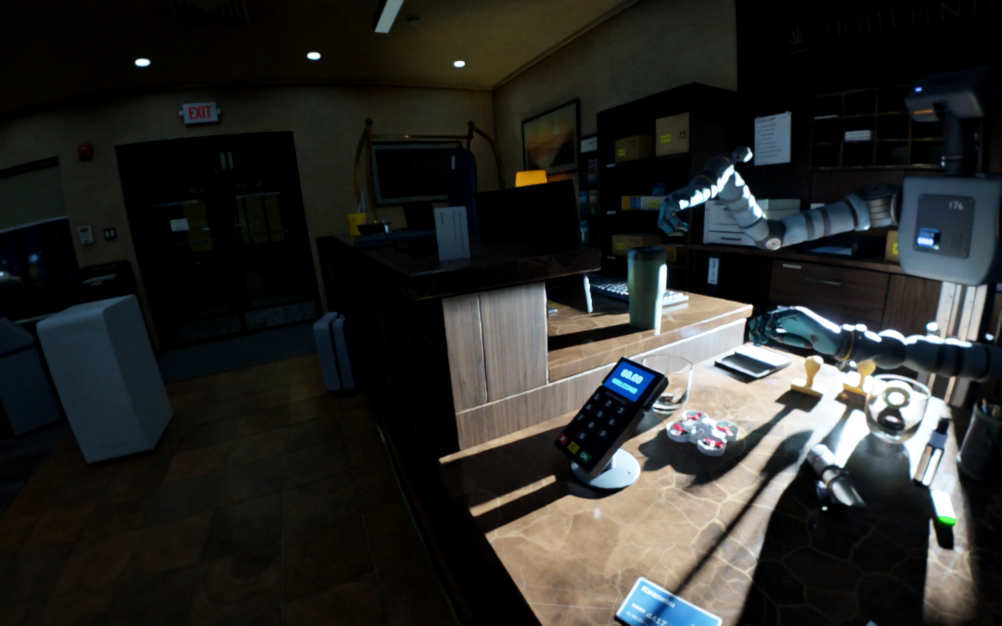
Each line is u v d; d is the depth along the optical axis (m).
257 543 1.360
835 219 0.827
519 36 3.318
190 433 2.157
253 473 1.784
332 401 2.500
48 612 0.915
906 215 0.706
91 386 1.718
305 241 4.304
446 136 2.780
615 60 2.967
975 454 0.392
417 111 4.477
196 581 1.172
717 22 2.152
